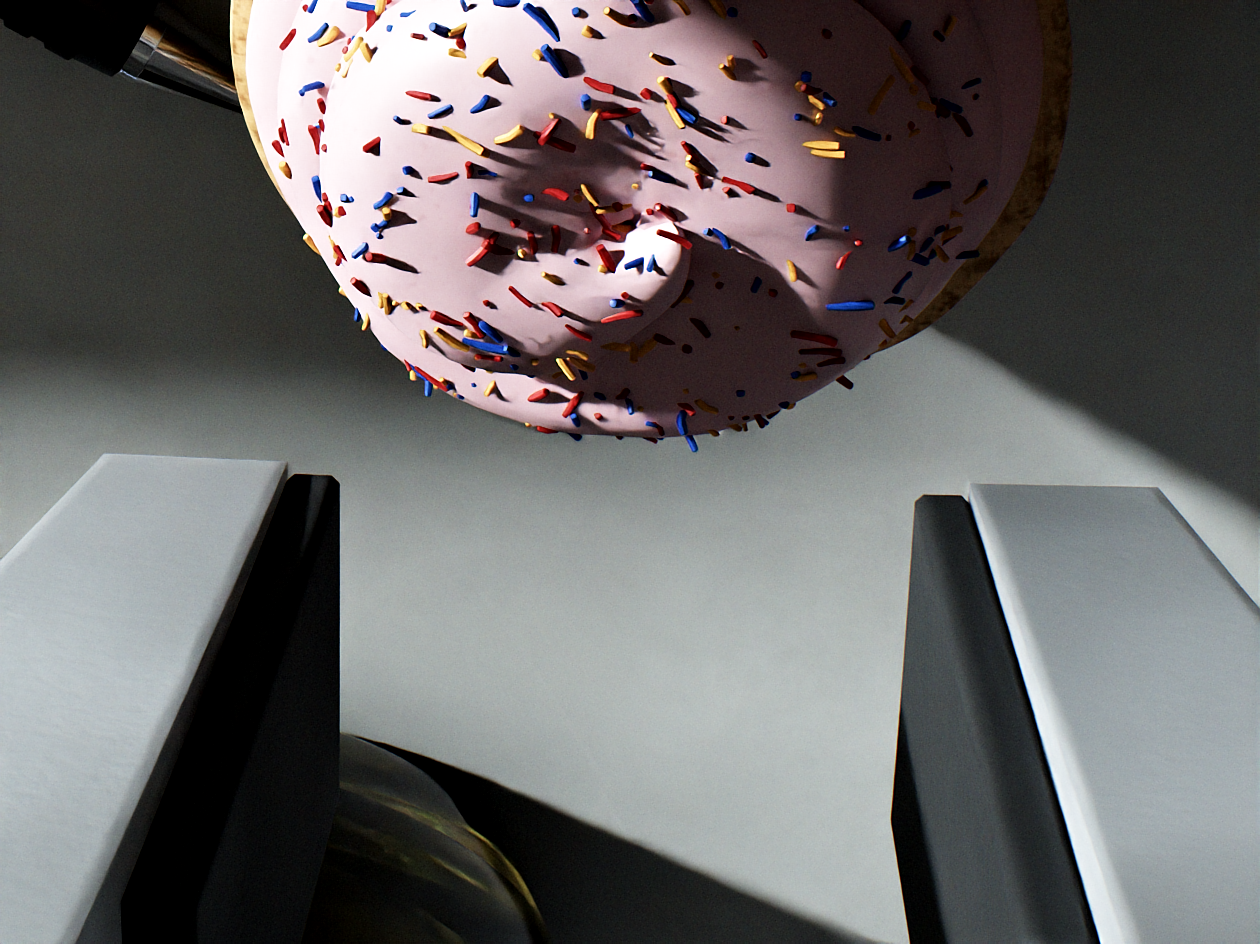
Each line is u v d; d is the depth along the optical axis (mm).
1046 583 82
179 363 258
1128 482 239
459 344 174
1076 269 226
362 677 280
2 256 255
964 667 78
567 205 167
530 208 167
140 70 226
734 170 162
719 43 158
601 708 275
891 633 258
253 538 88
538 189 166
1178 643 76
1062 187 221
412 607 272
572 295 169
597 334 171
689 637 265
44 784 69
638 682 271
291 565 88
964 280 191
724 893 289
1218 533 241
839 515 250
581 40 159
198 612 82
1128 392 233
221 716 76
